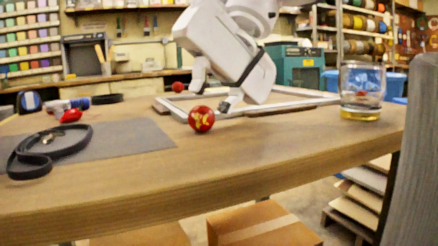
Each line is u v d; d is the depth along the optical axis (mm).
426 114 73
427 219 71
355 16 3655
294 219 826
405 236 81
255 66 412
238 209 913
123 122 439
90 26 2470
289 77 2789
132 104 670
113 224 193
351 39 3655
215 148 297
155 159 269
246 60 394
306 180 268
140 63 2712
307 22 3540
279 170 249
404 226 83
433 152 69
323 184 1946
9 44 2116
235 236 761
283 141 309
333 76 1869
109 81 2114
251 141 316
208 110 353
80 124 406
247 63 393
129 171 239
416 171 78
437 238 65
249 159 259
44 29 2222
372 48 3790
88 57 2509
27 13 2127
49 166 229
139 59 2760
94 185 210
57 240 176
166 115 499
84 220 183
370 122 377
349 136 314
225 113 391
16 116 608
